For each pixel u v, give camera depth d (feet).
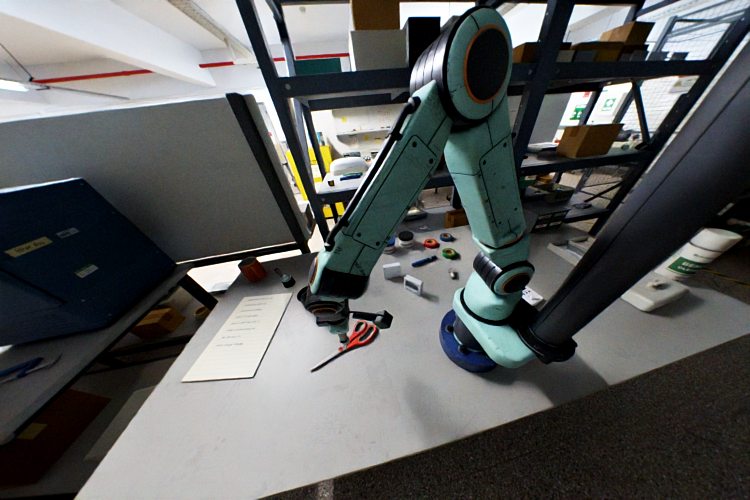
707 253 1.597
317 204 2.934
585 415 2.778
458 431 1.119
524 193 5.636
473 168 0.547
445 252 2.603
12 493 2.146
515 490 2.264
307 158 2.918
